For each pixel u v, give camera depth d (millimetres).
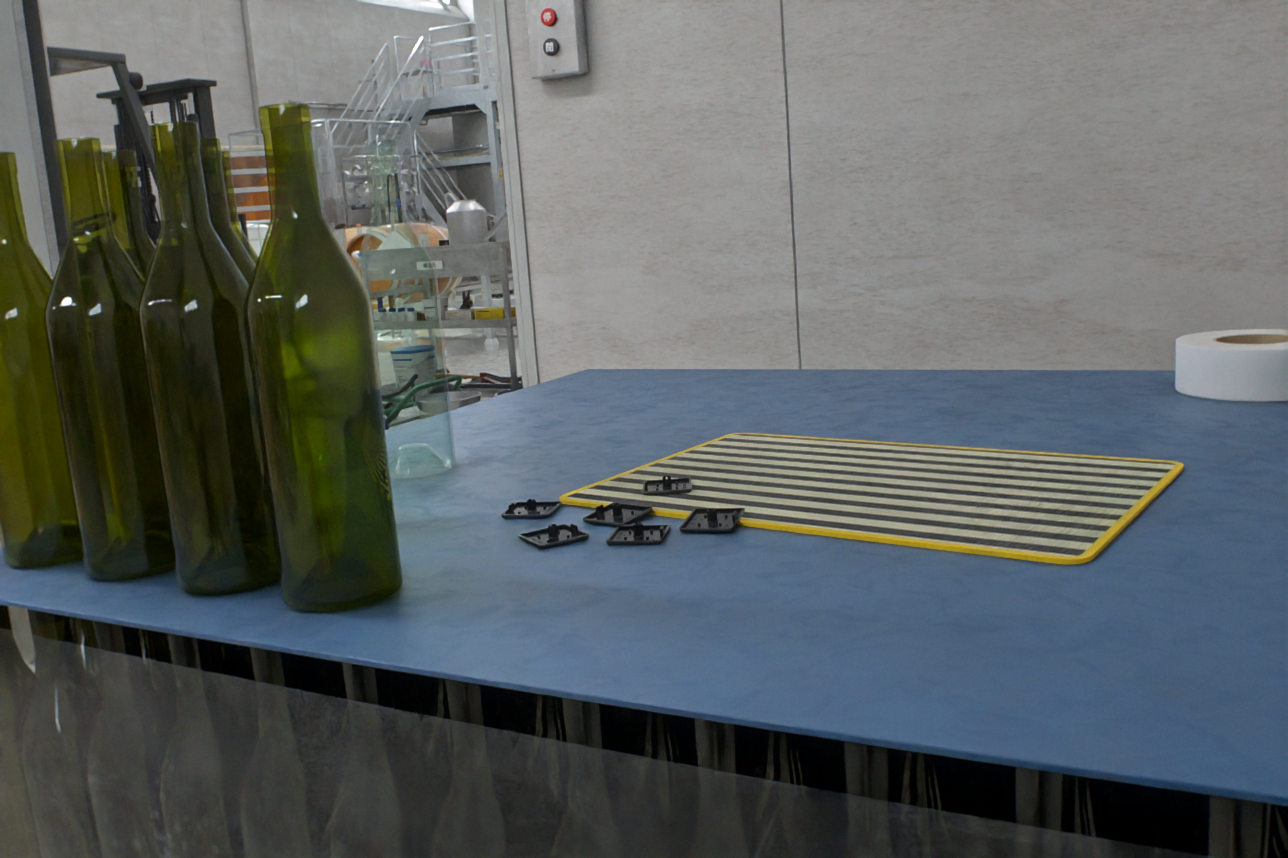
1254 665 544
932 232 1642
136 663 2868
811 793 711
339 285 15832
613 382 1591
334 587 770
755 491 929
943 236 1636
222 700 2602
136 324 6597
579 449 1161
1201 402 1167
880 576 713
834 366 1753
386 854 908
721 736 734
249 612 731
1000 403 1240
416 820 884
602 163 1875
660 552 796
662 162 1824
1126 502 820
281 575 806
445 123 23146
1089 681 542
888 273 1685
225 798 1149
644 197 1851
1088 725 498
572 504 942
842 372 1533
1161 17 1449
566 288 1955
